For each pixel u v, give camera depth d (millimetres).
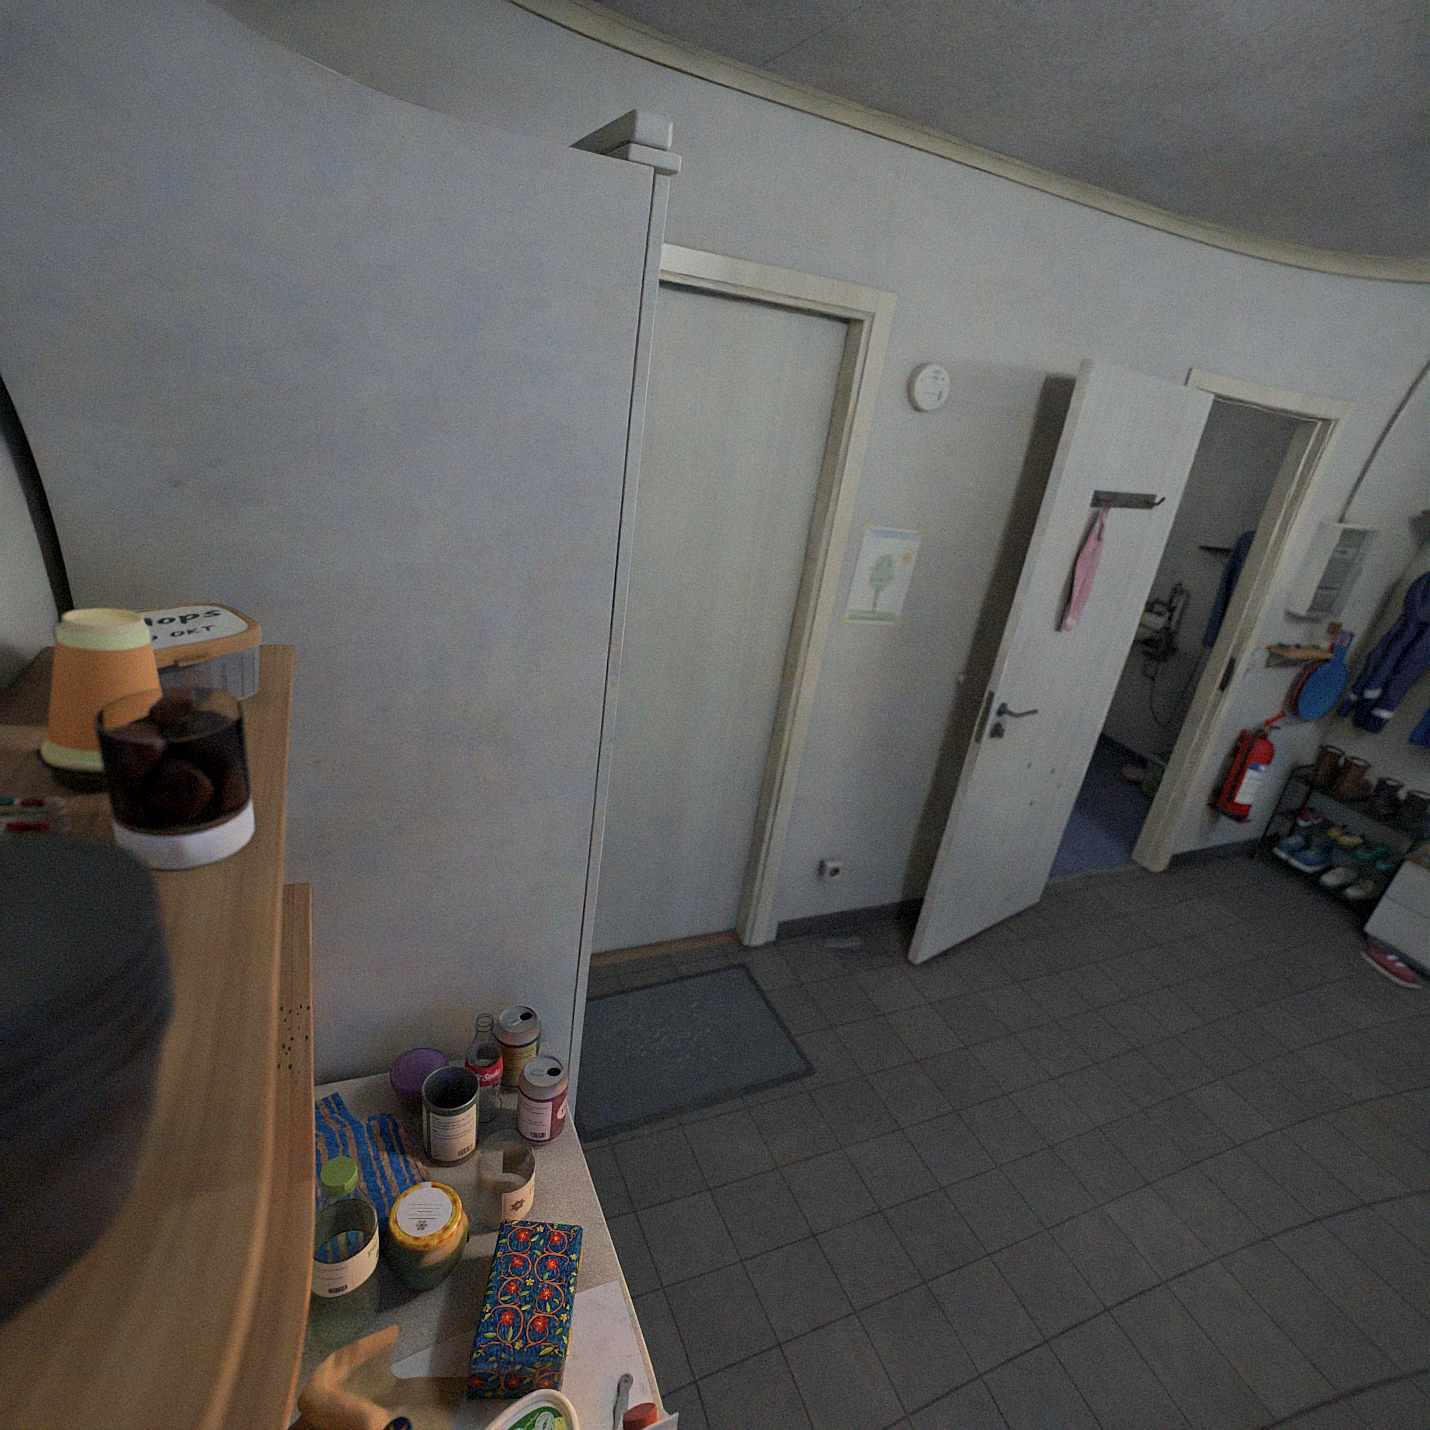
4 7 674
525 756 1088
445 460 895
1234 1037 2898
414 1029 1204
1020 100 1703
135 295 731
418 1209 922
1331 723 4027
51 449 753
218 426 793
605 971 2739
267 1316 571
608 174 838
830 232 2004
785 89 1810
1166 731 4897
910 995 2862
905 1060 2587
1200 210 2316
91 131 695
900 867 3135
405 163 765
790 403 2240
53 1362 302
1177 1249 2118
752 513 2333
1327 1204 2345
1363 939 3627
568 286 870
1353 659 3876
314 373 808
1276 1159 2437
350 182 754
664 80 1719
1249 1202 2287
